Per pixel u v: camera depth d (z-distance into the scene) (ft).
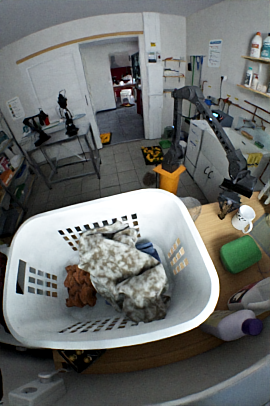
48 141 5.531
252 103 3.528
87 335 0.813
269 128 3.371
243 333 0.691
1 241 4.866
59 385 0.566
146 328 0.822
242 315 0.824
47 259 1.573
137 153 8.753
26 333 0.714
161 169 3.343
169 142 9.224
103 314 1.451
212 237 1.991
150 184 6.949
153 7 2.901
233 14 1.875
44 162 9.144
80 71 5.402
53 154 8.944
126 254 1.369
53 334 0.818
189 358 1.076
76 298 1.418
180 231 1.346
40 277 1.351
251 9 1.318
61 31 3.417
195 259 1.114
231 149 1.719
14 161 6.539
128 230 1.701
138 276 1.215
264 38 1.714
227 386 0.300
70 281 1.561
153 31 4.293
